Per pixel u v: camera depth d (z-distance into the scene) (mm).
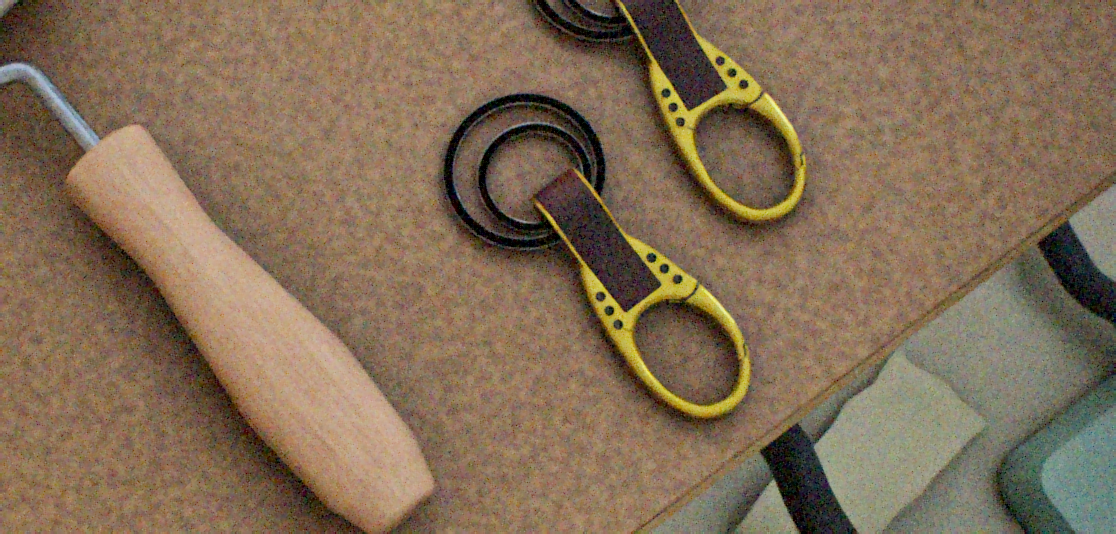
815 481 961
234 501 528
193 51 548
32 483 530
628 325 526
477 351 532
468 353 532
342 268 537
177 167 543
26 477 531
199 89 546
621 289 527
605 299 527
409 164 541
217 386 533
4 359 536
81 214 541
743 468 1265
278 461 529
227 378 514
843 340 530
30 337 536
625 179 539
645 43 537
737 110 541
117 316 537
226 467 529
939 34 543
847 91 541
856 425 1260
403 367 532
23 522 529
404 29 547
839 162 538
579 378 531
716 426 528
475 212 538
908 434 1262
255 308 512
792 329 531
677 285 527
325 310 535
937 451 1255
